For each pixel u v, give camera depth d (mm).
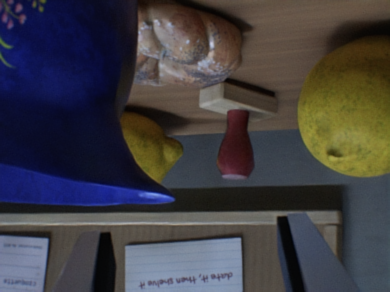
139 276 695
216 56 432
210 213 680
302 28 448
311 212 644
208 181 705
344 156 406
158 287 685
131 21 299
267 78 536
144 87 572
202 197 704
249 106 544
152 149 605
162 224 699
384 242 629
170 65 459
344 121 404
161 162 613
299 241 133
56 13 268
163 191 268
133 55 302
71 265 133
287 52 486
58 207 764
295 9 423
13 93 263
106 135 277
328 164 419
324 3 414
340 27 443
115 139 279
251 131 700
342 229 645
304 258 129
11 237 759
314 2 413
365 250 634
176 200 714
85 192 330
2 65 261
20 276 746
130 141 598
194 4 425
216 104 539
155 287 687
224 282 662
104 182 263
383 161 410
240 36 439
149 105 616
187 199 710
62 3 269
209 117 639
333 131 407
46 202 340
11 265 753
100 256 136
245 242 664
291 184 673
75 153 268
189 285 674
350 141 404
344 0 409
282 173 678
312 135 419
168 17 408
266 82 544
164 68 462
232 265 662
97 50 278
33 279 739
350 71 410
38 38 264
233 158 533
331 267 126
